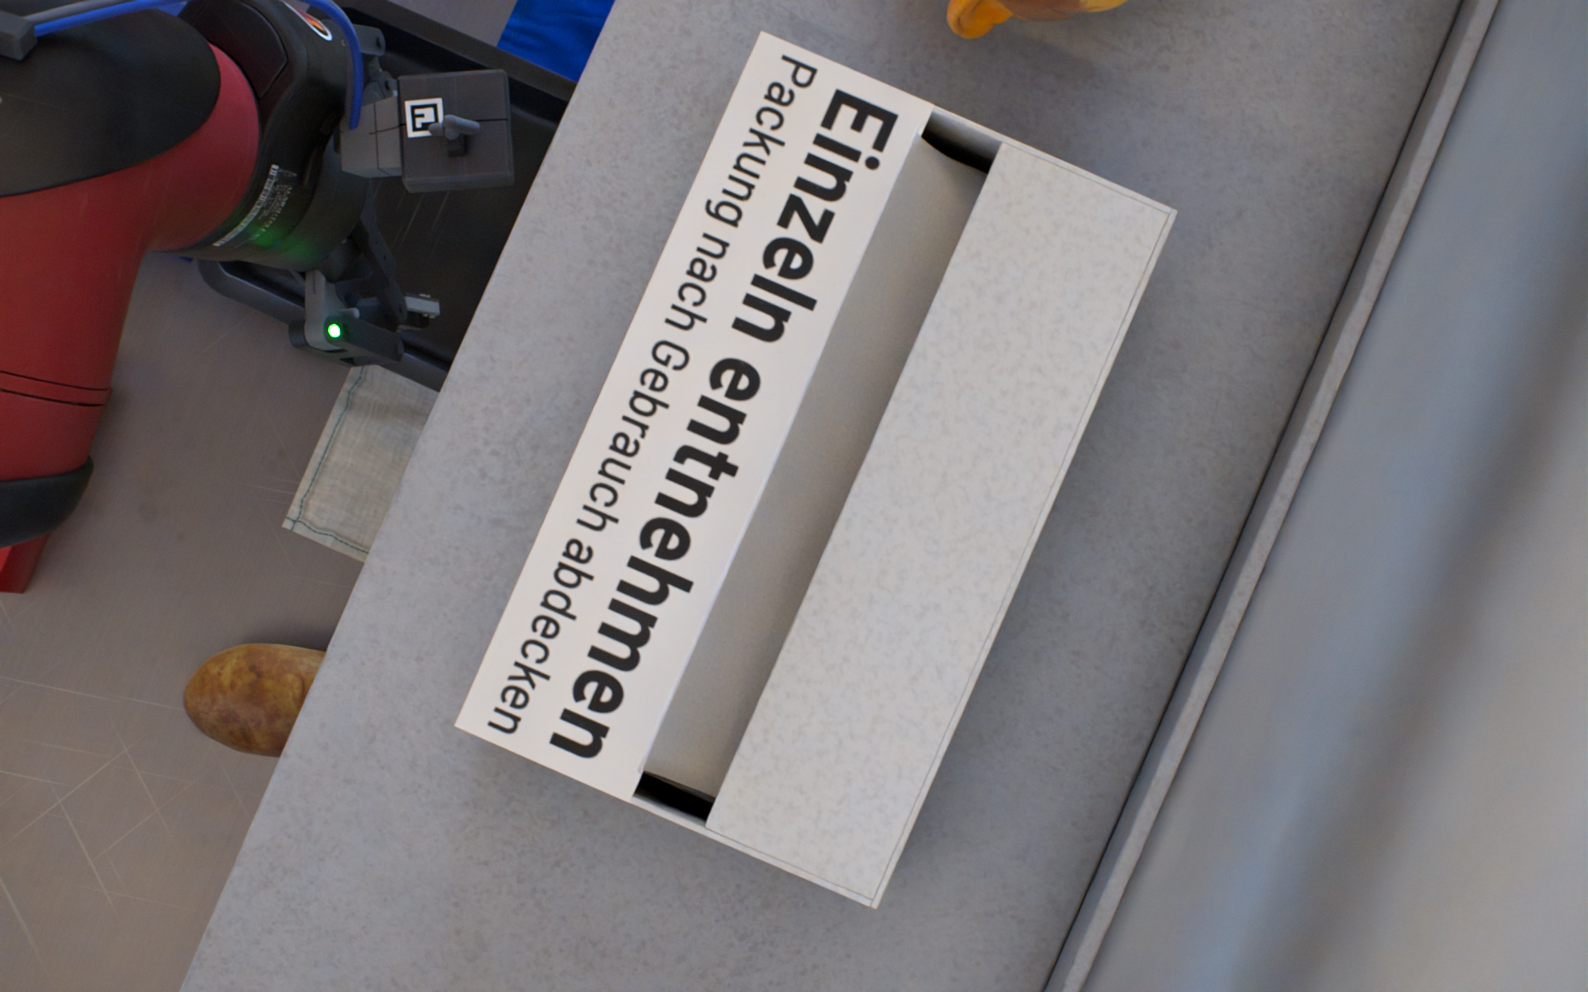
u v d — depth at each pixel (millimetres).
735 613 791
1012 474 784
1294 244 878
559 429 874
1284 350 876
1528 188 1101
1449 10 882
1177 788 1328
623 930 867
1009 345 785
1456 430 1045
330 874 867
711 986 866
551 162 879
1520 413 951
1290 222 878
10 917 1323
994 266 787
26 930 1323
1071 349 785
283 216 1061
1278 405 875
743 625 794
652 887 867
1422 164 849
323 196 1086
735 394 784
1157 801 839
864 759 780
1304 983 906
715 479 783
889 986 866
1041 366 785
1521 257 1059
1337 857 938
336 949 866
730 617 790
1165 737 849
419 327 1223
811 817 779
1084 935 837
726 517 783
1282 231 878
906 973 866
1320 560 1213
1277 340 876
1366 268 851
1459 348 1105
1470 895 760
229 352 1337
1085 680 871
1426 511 1037
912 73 880
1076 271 787
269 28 1024
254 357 1337
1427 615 961
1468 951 738
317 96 1039
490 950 866
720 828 779
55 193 925
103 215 939
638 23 881
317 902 867
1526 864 721
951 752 870
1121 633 871
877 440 784
